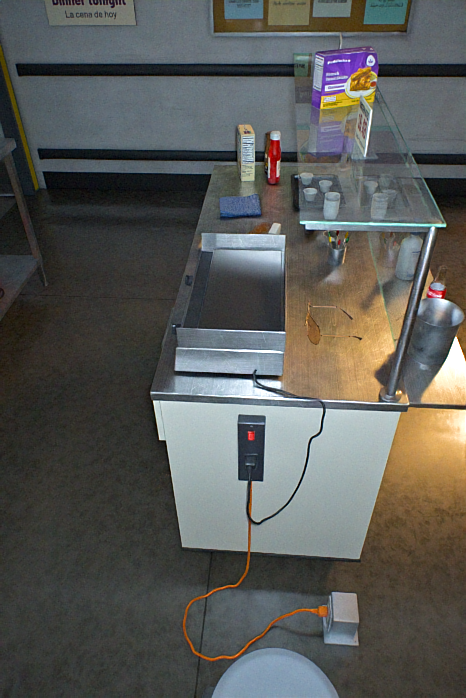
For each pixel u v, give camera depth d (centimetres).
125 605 177.3
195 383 130.7
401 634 168.9
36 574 186.1
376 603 176.5
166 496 210.0
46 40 371.6
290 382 130.4
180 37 363.6
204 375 132.8
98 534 197.6
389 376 123.2
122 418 242.5
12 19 364.7
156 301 314.5
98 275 337.9
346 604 162.8
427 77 367.4
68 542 195.3
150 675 161.0
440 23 346.1
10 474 219.4
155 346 282.1
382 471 142.8
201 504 160.4
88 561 189.5
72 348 281.9
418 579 182.6
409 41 354.2
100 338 288.1
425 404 130.5
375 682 158.6
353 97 151.6
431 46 355.1
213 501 158.8
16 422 241.7
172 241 370.9
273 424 133.9
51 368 269.8
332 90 147.7
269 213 202.5
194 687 158.3
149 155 416.6
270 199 212.2
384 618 172.8
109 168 429.3
